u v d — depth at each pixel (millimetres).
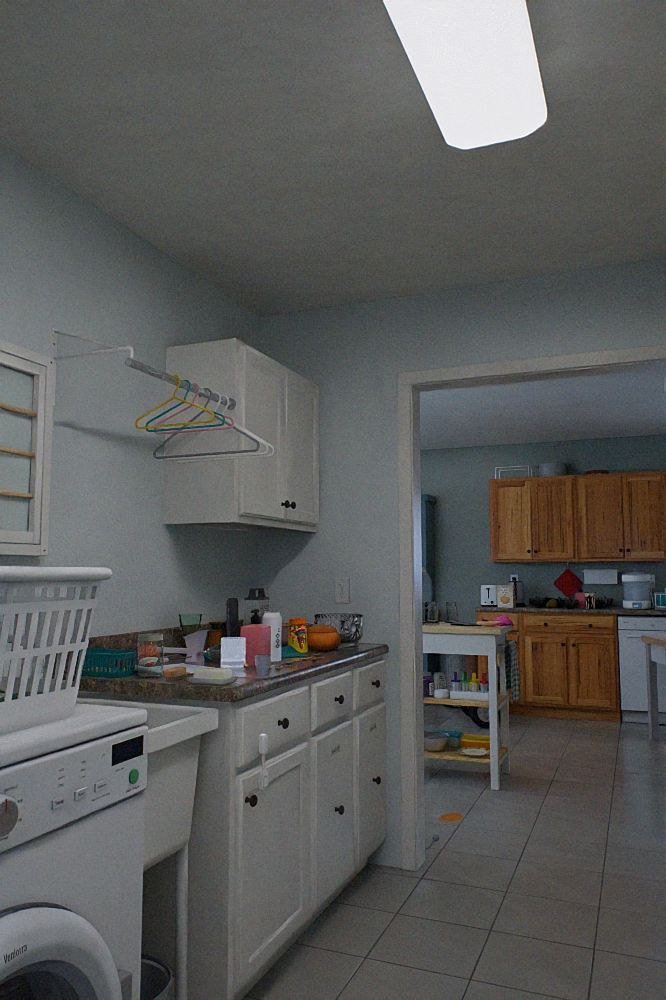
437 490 7397
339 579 3306
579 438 6857
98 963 1121
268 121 2030
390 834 3126
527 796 4085
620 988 2201
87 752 1176
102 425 2490
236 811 1999
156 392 2780
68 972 1086
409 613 3163
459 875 3021
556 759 4890
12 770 1037
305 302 3393
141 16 1646
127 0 1600
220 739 2010
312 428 3319
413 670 3141
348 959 2367
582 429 6423
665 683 5925
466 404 5462
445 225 2640
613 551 6431
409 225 2639
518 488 6785
